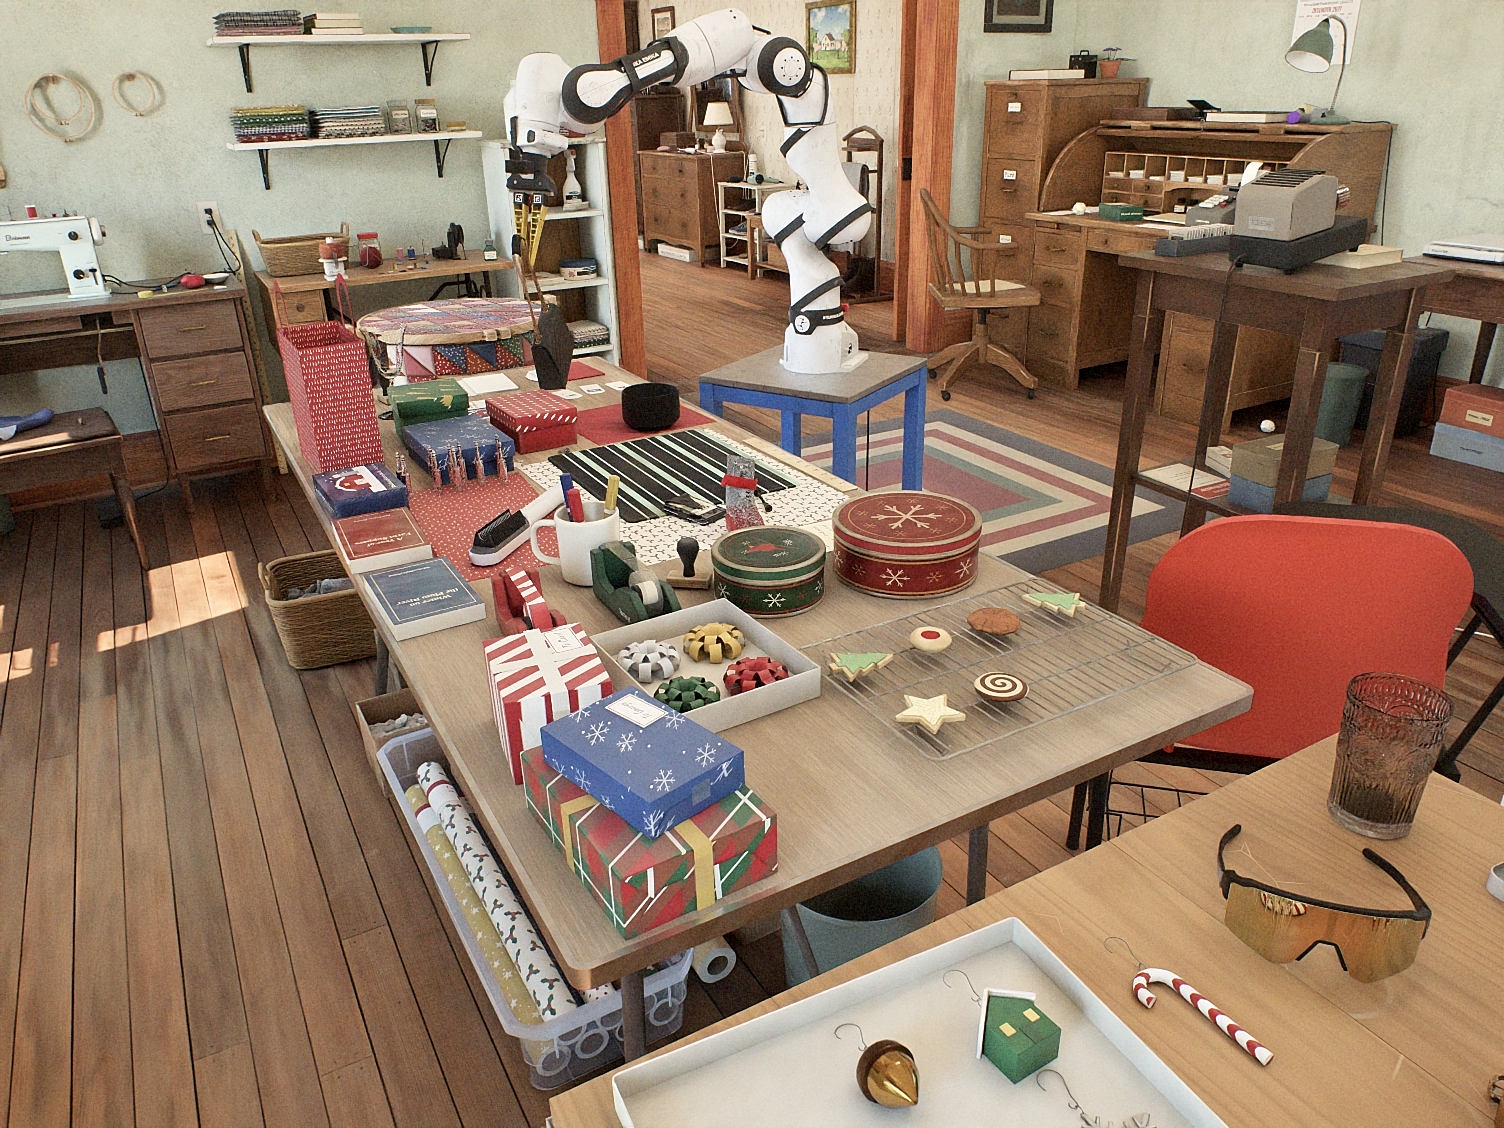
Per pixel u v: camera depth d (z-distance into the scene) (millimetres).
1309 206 2130
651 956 812
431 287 4309
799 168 2241
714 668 1181
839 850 901
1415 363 4040
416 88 4025
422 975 1764
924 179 5338
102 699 2605
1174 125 4604
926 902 1495
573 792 885
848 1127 680
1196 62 4863
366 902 1927
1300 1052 724
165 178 3730
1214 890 872
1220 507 2443
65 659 2798
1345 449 4075
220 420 3644
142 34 3553
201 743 2417
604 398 2226
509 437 1811
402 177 4111
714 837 828
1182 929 833
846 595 1347
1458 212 4037
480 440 1800
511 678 1000
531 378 2387
